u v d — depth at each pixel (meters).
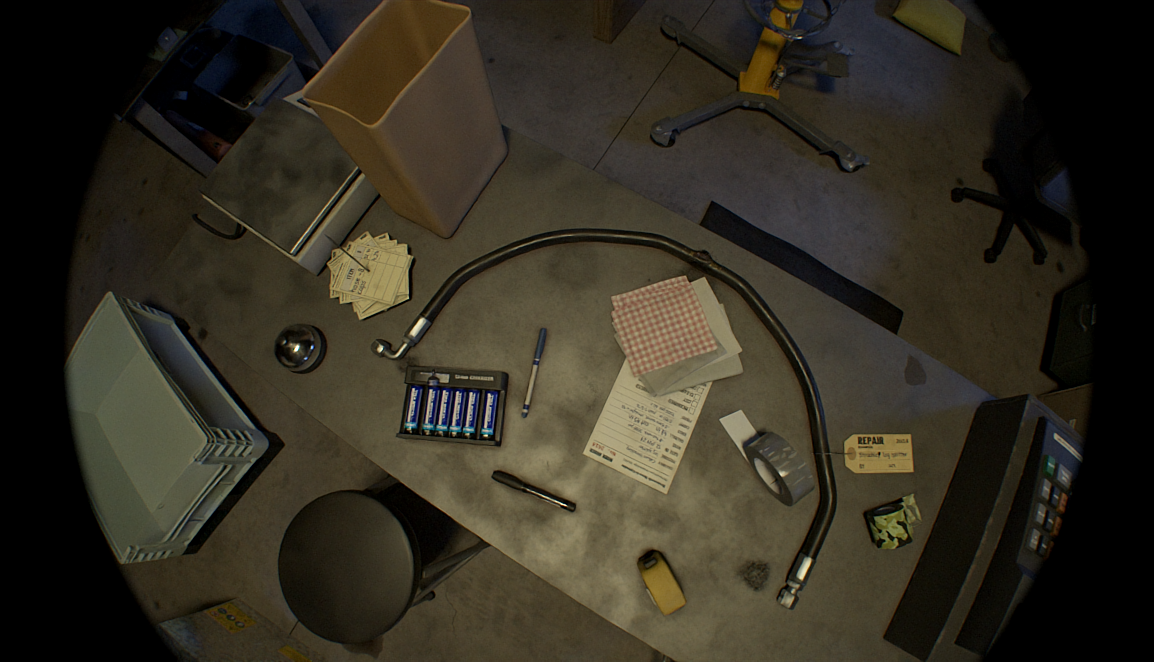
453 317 0.745
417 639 1.460
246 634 1.327
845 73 1.671
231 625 1.323
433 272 0.766
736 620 0.622
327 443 1.633
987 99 1.972
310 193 0.712
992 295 1.713
